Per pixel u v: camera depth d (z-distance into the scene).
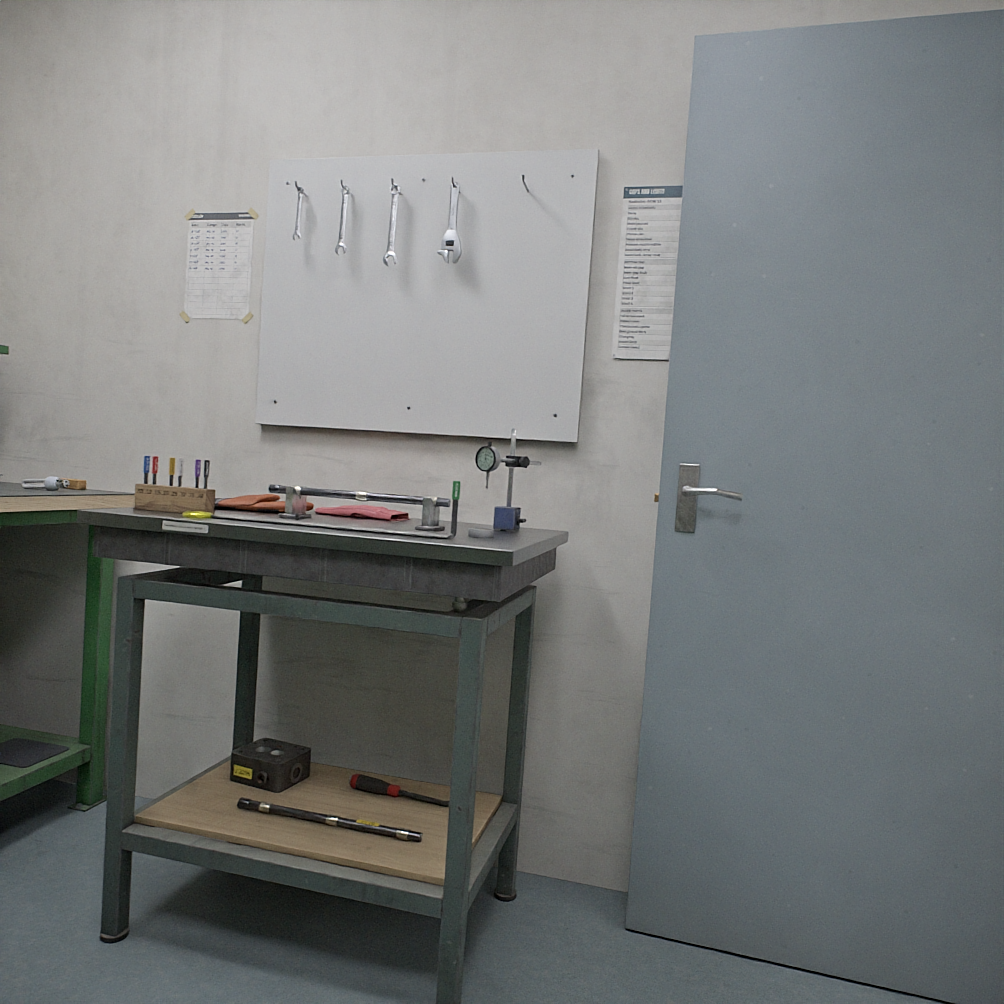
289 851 1.576
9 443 2.420
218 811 1.711
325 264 2.111
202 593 1.565
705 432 1.732
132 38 2.277
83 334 2.343
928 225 1.600
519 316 1.983
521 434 1.989
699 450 1.736
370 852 1.577
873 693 1.648
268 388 2.162
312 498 2.170
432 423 2.047
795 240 1.671
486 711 2.061
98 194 2.318
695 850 1.757
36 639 2.413
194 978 1.545
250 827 1.647
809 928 1.693
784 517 1.689
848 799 1.666
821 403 1.664
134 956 1.599
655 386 1.933
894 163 1.615
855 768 1.661
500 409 2.001
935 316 1.600
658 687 1.773
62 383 2.366
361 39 2.102
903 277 1.615
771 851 1.712
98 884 1.852
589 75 1.955
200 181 2.233
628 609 1.963
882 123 1.619
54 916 1.715
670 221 1.911
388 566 1.433
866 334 1.636
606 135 1.948
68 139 2.340
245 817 1.691
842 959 1.676
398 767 2.126
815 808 1.685
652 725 1.778
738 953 1.736
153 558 1.557
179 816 1.675
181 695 2.290
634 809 1.794
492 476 2.041
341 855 1.557
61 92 2.342
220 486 2.241
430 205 2.034
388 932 1.741
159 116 2.261
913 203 1.607
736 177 1.702
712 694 1.740
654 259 1.923
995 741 1.586
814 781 1.684
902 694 1.632
